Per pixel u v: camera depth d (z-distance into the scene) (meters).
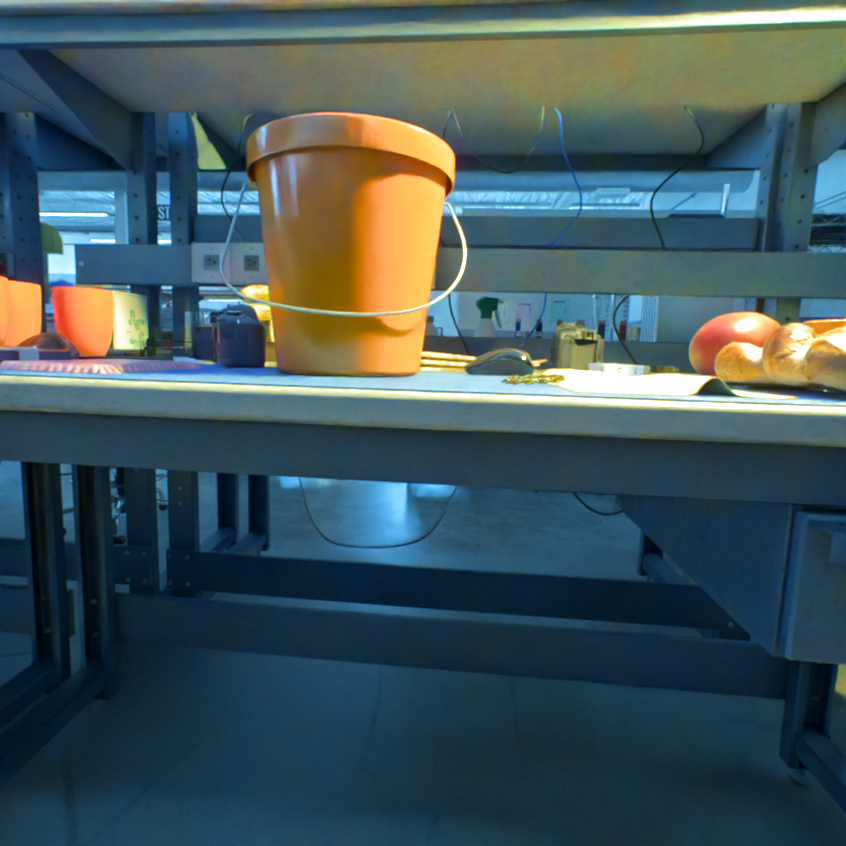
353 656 1.267
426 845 0.983
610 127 1.324
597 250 1.113
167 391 0.460
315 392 0.449
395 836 0.999
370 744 1.228
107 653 1.287
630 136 1.375
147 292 1.240
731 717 1.360
